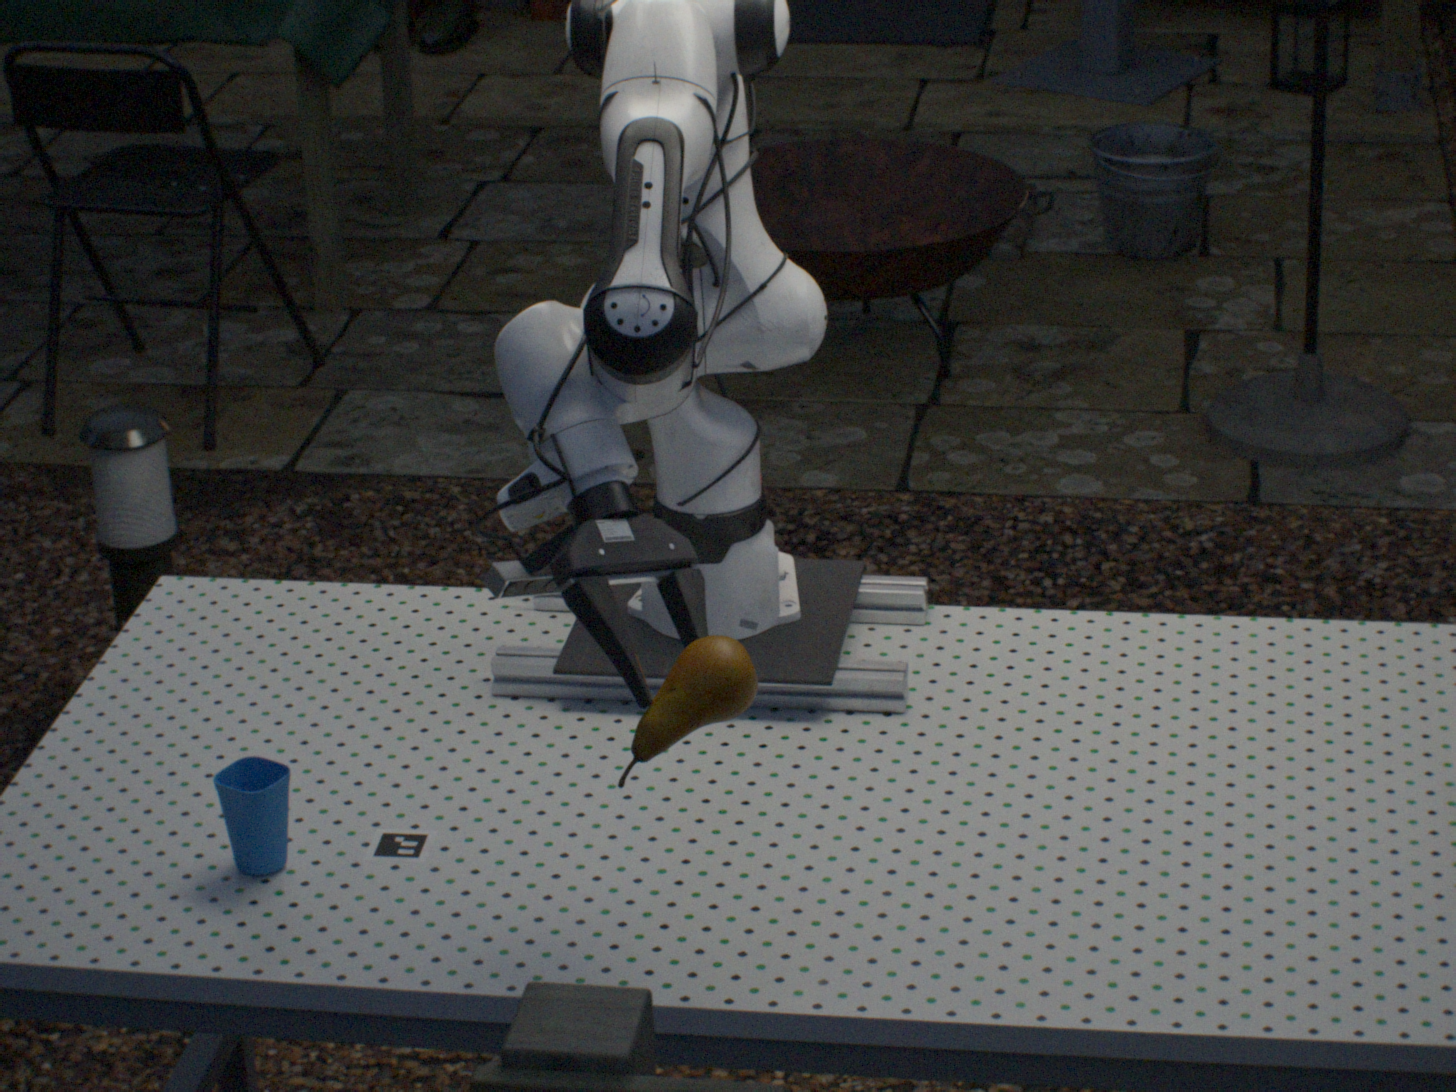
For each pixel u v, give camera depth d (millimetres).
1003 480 5762
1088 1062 2768
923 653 3415
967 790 3137
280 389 6291
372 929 2933
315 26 6325
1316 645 3400
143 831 3113
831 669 3285
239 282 6882
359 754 3247
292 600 3589
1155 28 8506
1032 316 6525
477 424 6089
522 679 3351
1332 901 2919
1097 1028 2742
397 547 5579
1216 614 5239
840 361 6325
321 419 6149
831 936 2897
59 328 6671
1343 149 7491
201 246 7113
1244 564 5405
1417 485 5683
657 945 2892
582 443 2840
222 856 3064
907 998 2797
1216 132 7638
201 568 5524
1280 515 5592
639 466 5878
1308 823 3052
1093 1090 4002
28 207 7425
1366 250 6838
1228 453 5842
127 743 3284
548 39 8589
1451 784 3111
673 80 2944
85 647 5254
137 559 4361
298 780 3200
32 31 6461
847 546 5526
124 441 4289
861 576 3495
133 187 6041
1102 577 5373
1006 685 3341
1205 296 6605
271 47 8630
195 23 6394
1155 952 2851
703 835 3074
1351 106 7810
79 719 3337
